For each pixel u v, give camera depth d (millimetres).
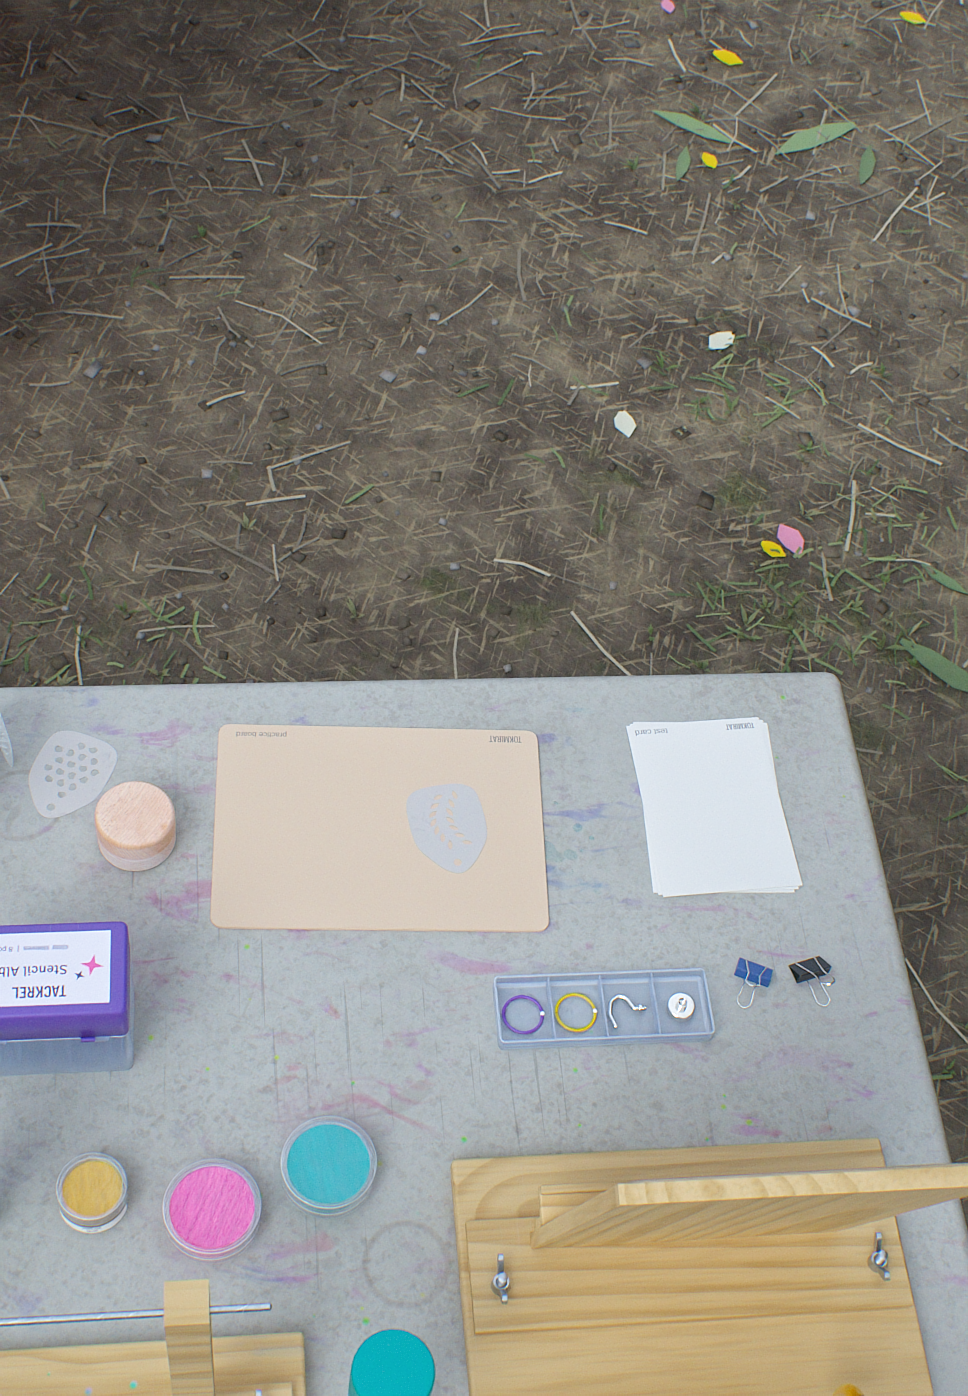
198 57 3048
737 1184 969
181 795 1438
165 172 2894
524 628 2481
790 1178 973
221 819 1426
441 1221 1275
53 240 2792
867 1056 1371
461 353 2742
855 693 2472
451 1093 1326
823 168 3040
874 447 2716
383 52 3098
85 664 2386
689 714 1523
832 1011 1389
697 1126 1330
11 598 2431
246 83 3024
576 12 3202
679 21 3210
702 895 1432
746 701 1535
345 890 1403
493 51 3125
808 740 1519
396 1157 1297
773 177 3017
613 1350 1223
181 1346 997
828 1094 1352
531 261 2861
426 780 1462
